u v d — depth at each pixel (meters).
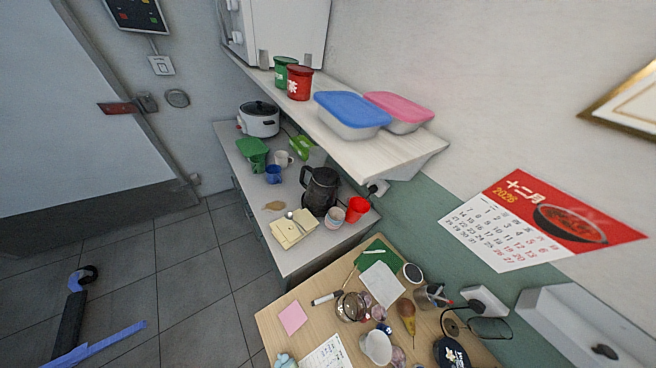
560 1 0.299
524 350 0.528
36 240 1.101
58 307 1.003
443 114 0.498
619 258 0.336
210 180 1.595
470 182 0.499
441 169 0.553
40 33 0.627
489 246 0.508
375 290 0.693
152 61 0.855
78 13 0.681
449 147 0.513
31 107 0.731
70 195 1.028
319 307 0.629
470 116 0.450
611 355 0.332
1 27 0.584
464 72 0.431
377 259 0.794
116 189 1.141
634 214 0.308
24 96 0.703
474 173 0.484
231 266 1.301
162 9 0.780
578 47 0.300
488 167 0.454
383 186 0.742
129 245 1.287
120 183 1.128
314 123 0.452
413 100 0.554
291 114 0.496
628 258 0.327
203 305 1.115
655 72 0.250
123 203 1.231
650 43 0.254
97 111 0.842
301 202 0.812
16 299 0.998
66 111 0.790
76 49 0.690
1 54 0.616
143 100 0.919
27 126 0.761
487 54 0.390
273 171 0.914
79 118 0.827
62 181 0.962
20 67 0.653
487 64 0.395
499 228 0.473
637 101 0.267
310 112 0.497
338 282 0.699
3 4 0.560
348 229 0.774
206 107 1.153
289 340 0.554
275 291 1.234
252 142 1.020
